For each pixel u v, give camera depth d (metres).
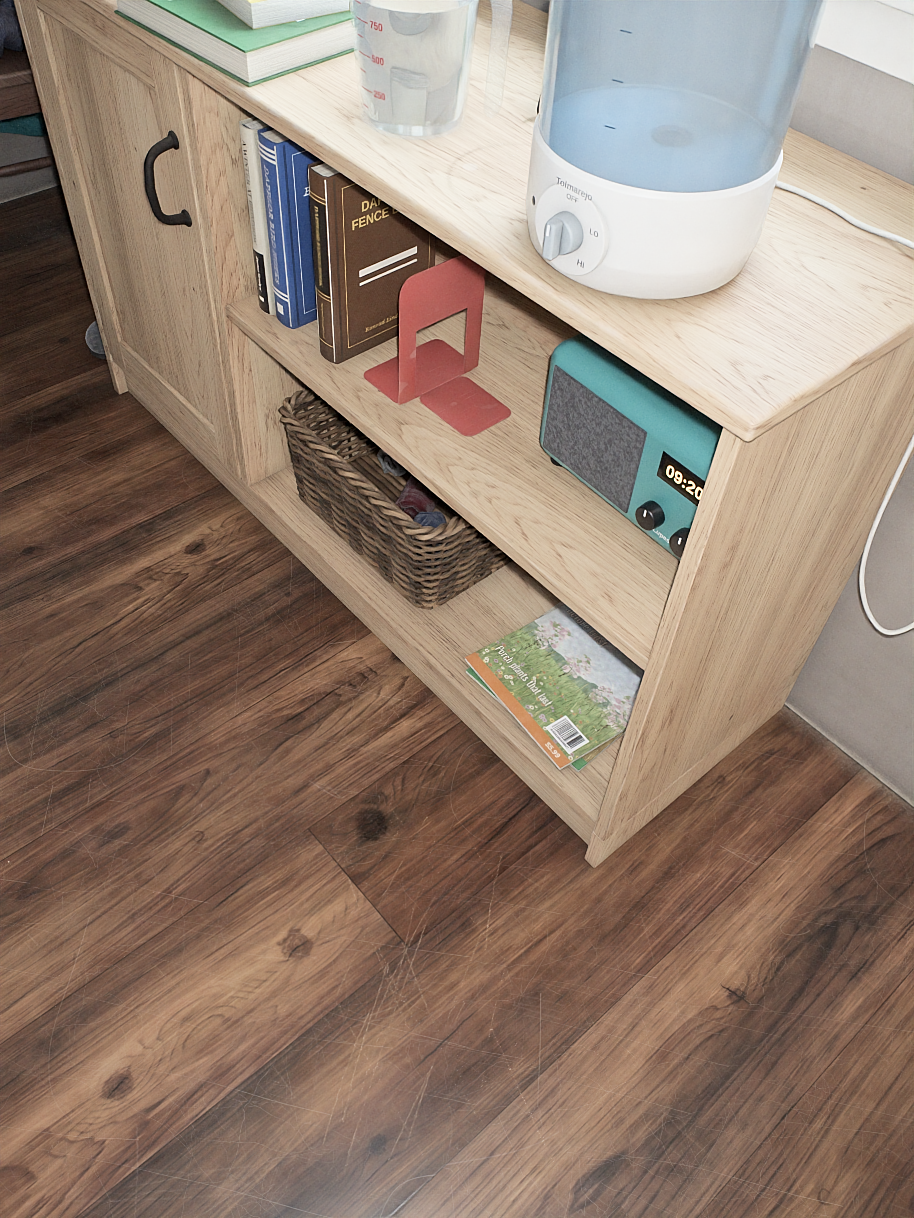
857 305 0.795
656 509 1.000
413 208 0.870
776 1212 1.027
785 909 1.237
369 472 1.564
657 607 1.009
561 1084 1.096
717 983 1.174
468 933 1.199
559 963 1.181
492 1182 1.032
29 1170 1.020
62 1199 1.005
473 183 0.891
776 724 1.412
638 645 0.977
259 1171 1.029
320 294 1.175
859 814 1.326
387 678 1.431
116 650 1.440
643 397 0.975
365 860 1.252
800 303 0.793
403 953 1.179
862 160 0.965
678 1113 1.082
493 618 1.399
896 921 1.233
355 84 1.007
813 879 1.264
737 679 1.154
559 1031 1.131
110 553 1.558
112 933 1.179
